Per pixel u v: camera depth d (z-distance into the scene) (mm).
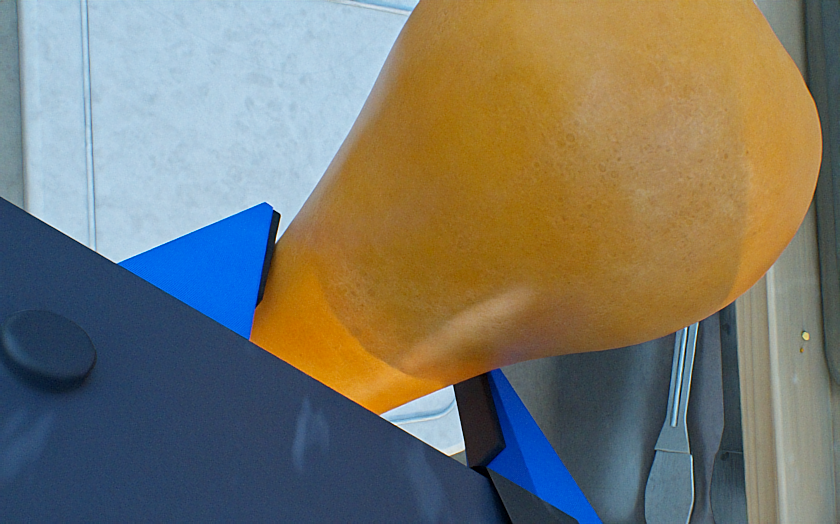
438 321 109
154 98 240
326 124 272
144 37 240
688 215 91
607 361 360
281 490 55
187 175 245
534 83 89
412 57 101
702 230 93
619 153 87
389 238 106
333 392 70
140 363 55
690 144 87
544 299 101
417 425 287
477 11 94
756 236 97
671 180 88
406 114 101
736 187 91
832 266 262
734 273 101
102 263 61
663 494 358
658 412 378
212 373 60
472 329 109
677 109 86
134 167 236
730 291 105
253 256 112
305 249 118
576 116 87
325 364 120
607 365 360
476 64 92
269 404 62
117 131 234
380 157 105
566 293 99
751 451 250
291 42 266
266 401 62
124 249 233
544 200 91
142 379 54
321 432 64
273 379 65
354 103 279
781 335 244
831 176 264
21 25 224
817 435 253
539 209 92
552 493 116
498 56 91
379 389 123
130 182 235
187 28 247
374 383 121
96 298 57
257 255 114
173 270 93
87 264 60
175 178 243
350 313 114
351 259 111
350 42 279
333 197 113
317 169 269
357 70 280
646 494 366
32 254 56
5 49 231
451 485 71
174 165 243
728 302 111
